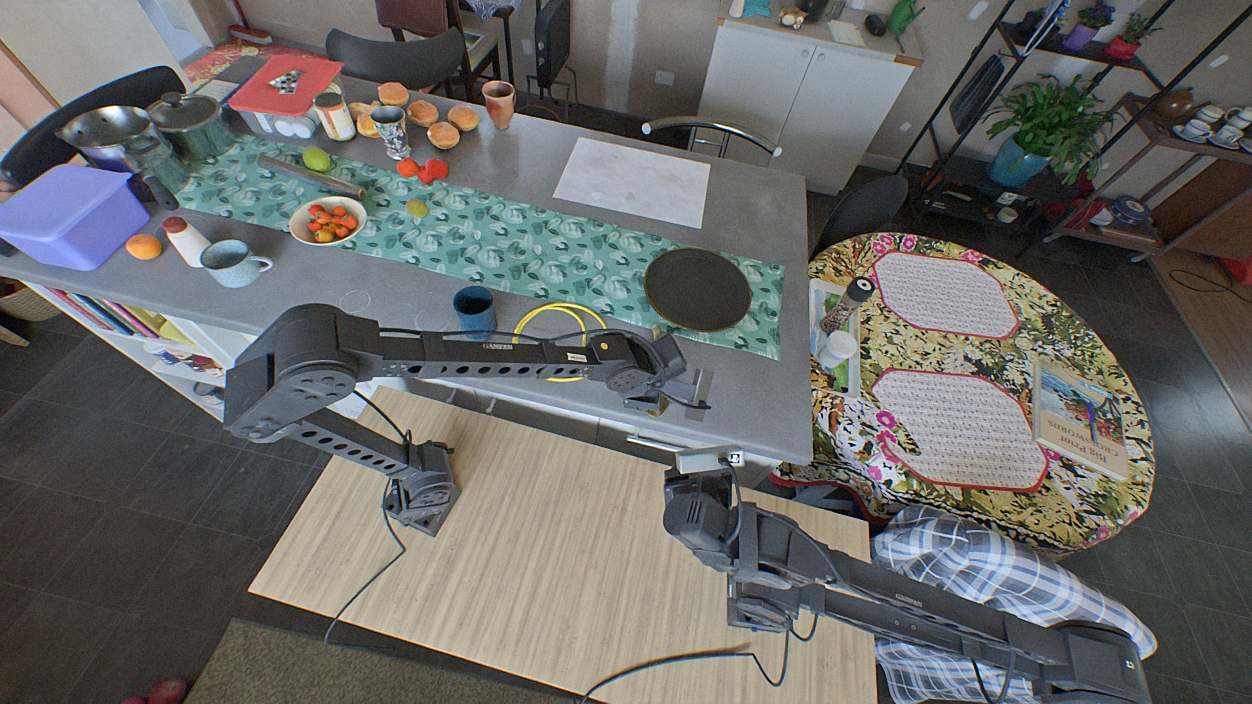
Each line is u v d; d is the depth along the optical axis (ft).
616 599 2.821
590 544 2.978
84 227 3.352
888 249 5.160
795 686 2.671
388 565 2.780
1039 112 7.388
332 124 4.304
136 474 5.394
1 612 4.582
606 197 4.420
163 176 3.744
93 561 4.889
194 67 9.831
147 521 5.143
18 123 5.117
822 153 8.834
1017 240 9.500
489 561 2.864
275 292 3.452
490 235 3.992
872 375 4.208
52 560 4.857
